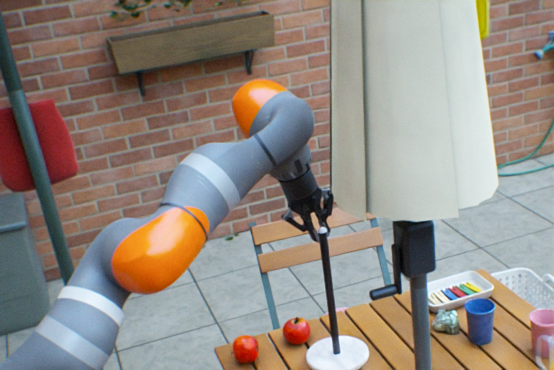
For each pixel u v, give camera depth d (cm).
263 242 244.4
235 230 439.4
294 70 415.3
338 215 249.8
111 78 383.5
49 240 403.8
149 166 407.4
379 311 207.0
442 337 192.8
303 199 170.2
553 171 471.5
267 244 423.5
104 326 138.4
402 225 156.6
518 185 458.2
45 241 403.3
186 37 370.6
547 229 402.9
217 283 389.1
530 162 488.5
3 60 232.0
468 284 212.7
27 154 245.6
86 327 136.3
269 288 246.4
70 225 404.4
